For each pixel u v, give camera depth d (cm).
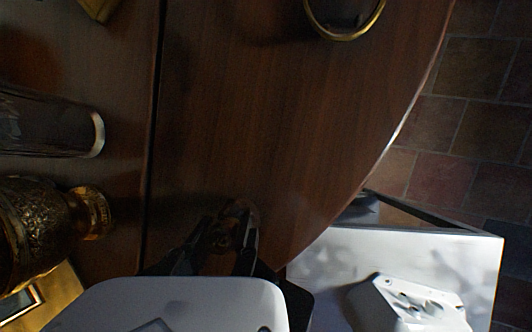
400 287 32.2
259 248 19.9
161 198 21.7
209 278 7.5
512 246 73.9
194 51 18.6
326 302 36.5
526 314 75.9
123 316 6.2
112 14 19.7
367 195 71.0
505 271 75.5
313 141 17.3
